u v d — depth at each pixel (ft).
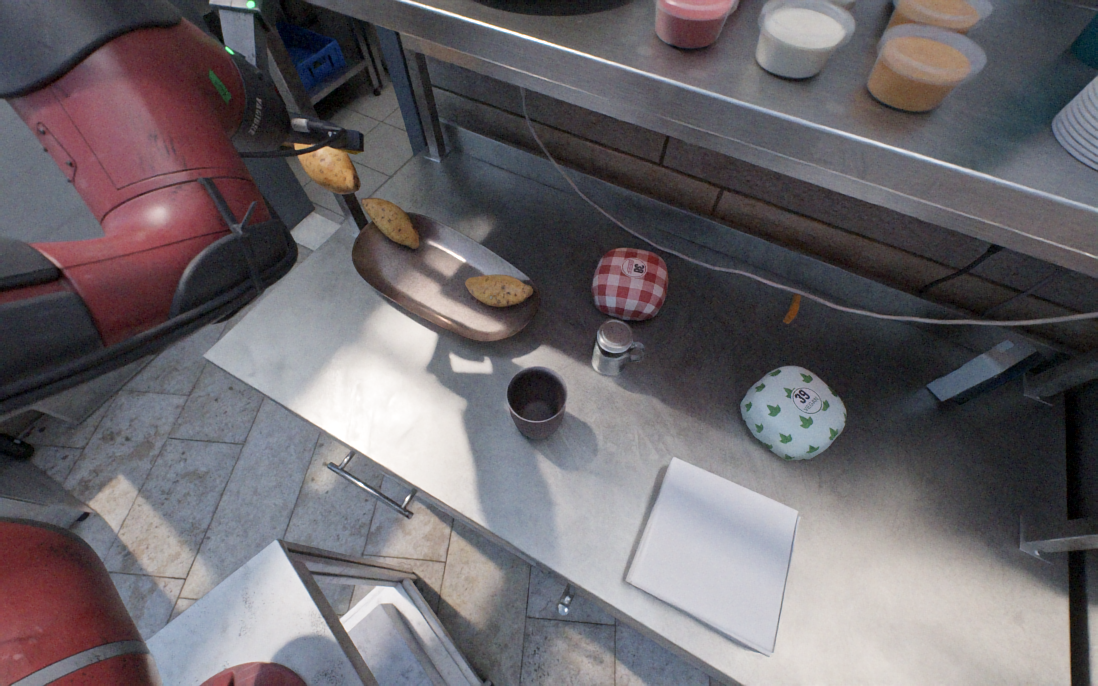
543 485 1.999
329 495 4.829
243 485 4.873
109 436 5.130
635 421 2.151
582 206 2.861
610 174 2.828
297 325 2.402
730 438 2.113
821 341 2.380
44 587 1.120
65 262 0.652
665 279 2.354
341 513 4.739
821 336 2.395
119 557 4.514
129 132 0.763
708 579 1.699
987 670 1.678
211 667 1.974
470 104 2.942
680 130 1.433
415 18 1.306
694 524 1.795
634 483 2.006
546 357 2.319
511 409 1.821
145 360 5.520
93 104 0.743
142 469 4.949
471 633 4.221
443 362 2.299
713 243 2.650
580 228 2.767
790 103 1.051
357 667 2.009
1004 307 2.270
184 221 0.789
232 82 1.033
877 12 1.267
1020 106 1.052
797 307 2.263
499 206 2.855
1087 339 2.193
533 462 2.049
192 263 0.776
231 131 1.088
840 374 2.284
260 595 2.112
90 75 0.737
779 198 2.404
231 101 1.036
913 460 2.068
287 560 2.187
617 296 2.292
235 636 2.031
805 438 1.915
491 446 2.084
